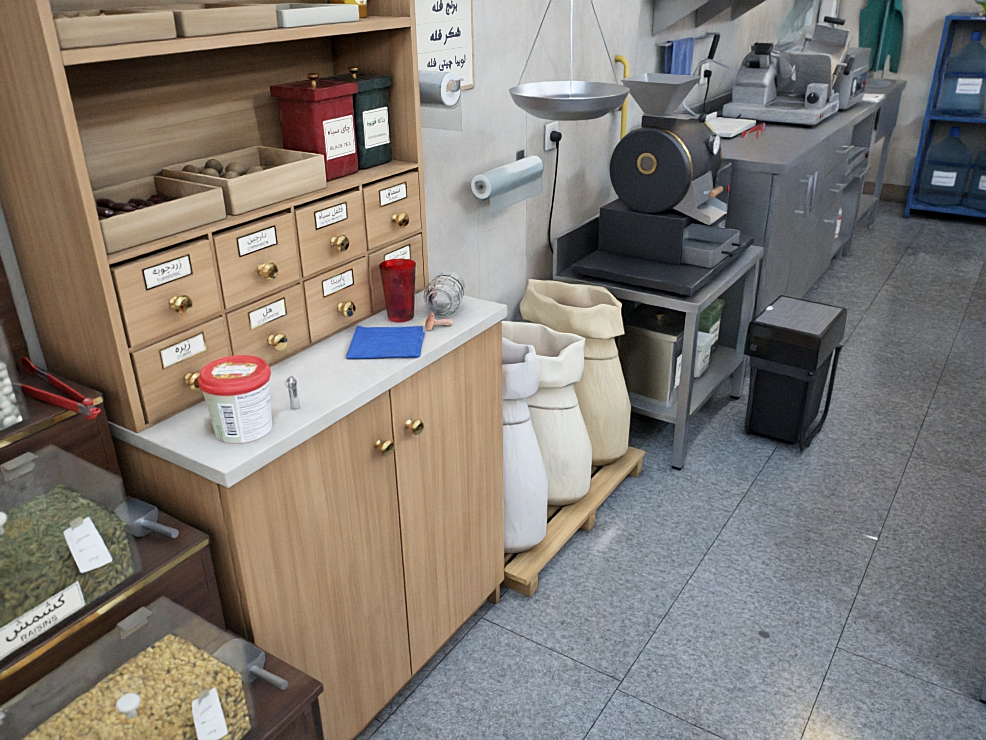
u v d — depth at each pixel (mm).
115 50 1214
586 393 2635
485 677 2055
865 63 4102
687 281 2630
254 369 1361
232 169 1567
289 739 1304
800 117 3641
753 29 4279
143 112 1524
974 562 2415
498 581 2223
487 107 2458
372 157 1815
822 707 1959
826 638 2155
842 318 2924
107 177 1495
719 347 3287
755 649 2125
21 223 1348
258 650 1345
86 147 1449
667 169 2673
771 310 2947
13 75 1202
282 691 1310
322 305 1701
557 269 2825
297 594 1526
